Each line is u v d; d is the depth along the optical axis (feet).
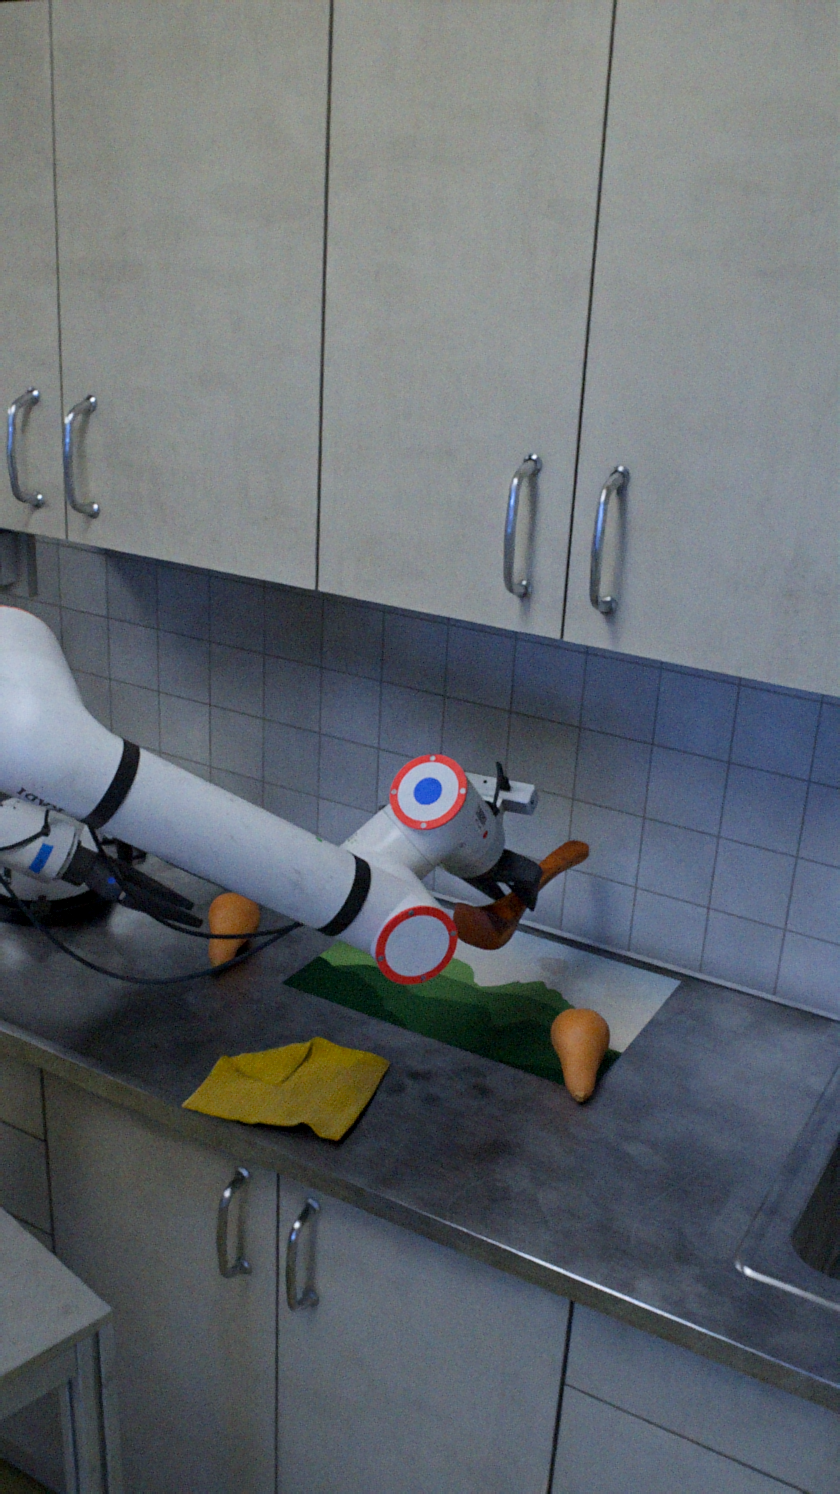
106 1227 5.527
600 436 4.342
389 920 4.078
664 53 3.903
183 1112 4.877
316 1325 5.052
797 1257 4.290
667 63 3.907
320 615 6.369
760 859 5.607
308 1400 5.204
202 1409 5.565
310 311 4.741
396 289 4.552
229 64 4.621
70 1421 4.172
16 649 3.747
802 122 3.772
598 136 4.069
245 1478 5.558
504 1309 4.550
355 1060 5.176
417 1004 5.601
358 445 4.799
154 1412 5.744
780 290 3.936
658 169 4.009
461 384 4.533
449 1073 5.161
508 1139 4.804
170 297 5.021
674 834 5.772
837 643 4.150
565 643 5.774
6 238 5.334
